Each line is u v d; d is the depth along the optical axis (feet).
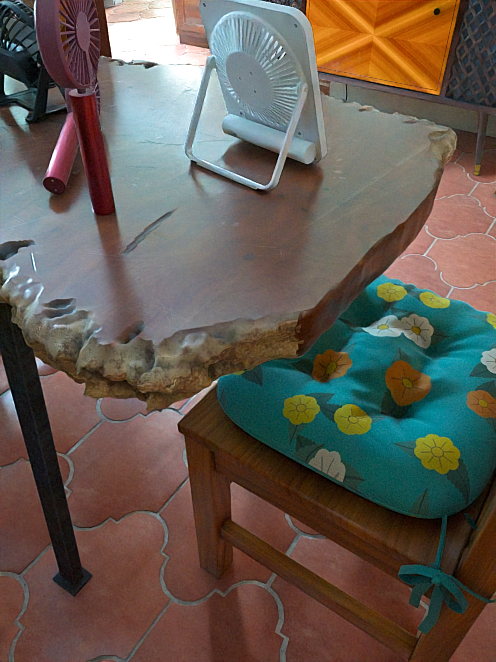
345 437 2.364
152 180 2.336
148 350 1.621
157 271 1.862
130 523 3.942
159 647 3.349
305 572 3.053
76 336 1.664
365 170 2.403
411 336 2.851
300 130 2.331
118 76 3.297
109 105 2.958
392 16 7.224
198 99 2.381
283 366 2.701
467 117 8.845
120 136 2.665
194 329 1.653
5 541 3.844
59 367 1.776
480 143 7.608
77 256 1.926
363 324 3.044
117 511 4.011
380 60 7.615
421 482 2.223
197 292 1.778
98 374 1.653
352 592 3.588
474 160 8.185
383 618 2.877
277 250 1.953
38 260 1.909
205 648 3.345
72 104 1.861
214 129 2.725
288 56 2.035
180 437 4.495
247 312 1.705
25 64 2.653
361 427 2.394
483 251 6.445
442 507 2.208
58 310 1.724
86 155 1.969
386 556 2.386
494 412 2.472
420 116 9.239
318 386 2.599
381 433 2.373
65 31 1.694
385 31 7.372
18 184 2.311
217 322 1.671
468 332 2.846
